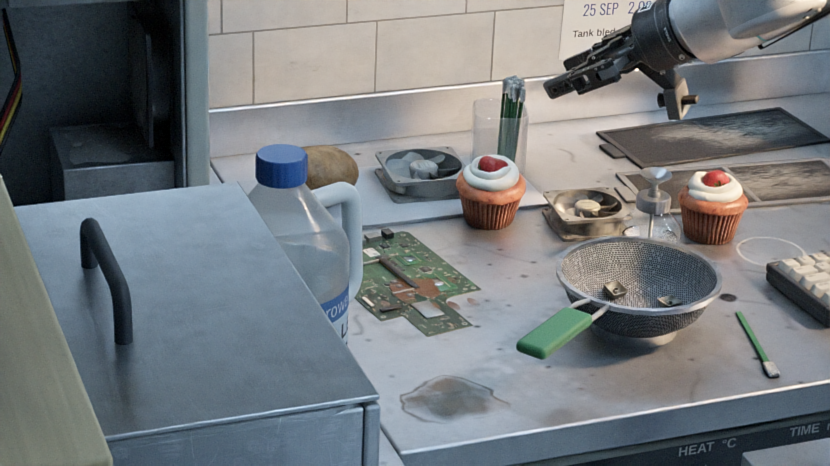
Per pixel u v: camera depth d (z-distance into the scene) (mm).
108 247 1188
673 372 1730
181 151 1780
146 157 1827
